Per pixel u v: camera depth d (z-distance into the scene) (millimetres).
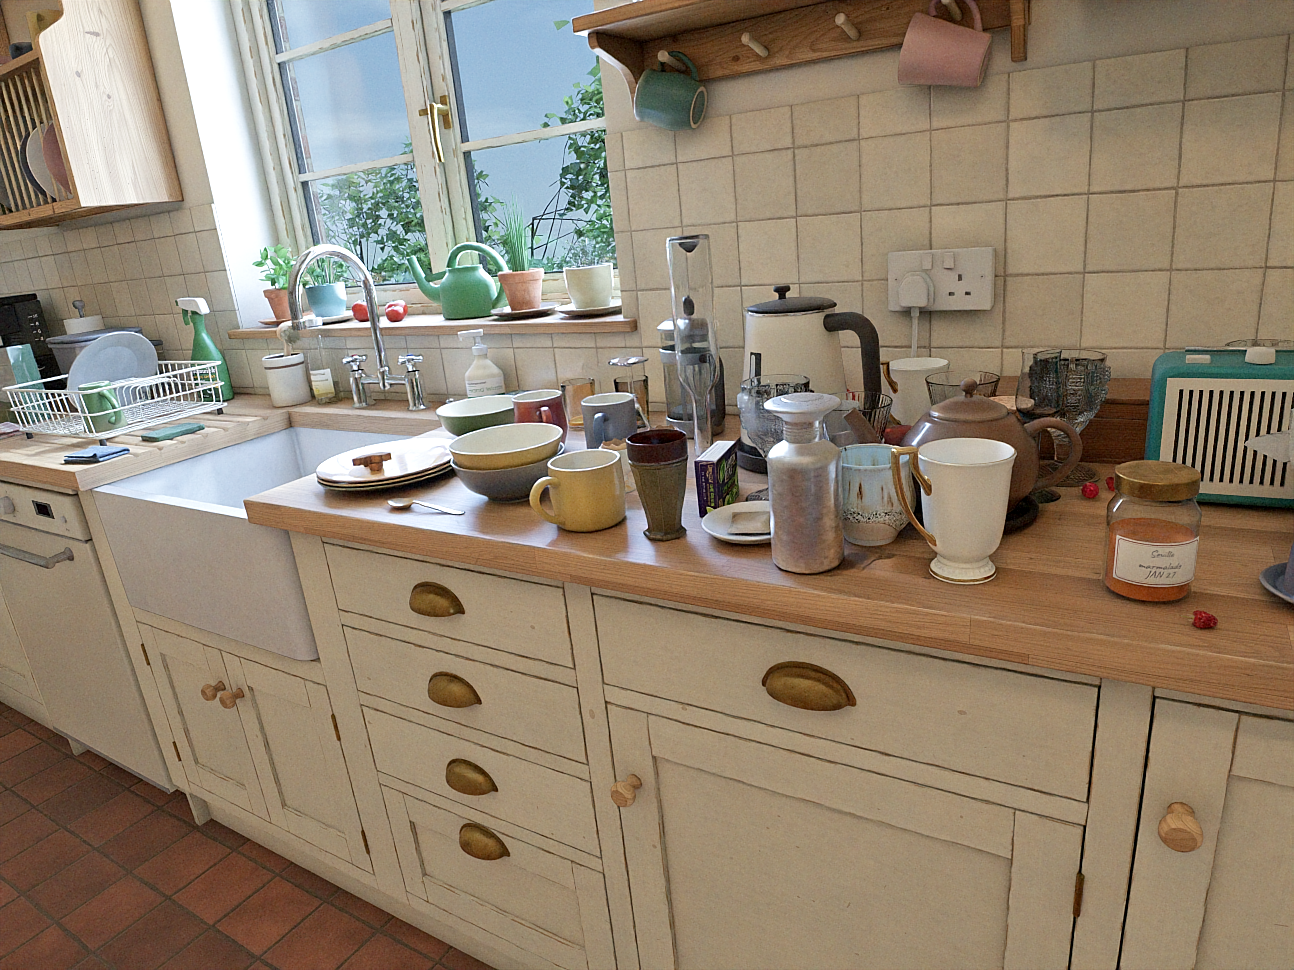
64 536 1734
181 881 1753
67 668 1980
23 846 1900
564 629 1030
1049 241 1121
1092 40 1030
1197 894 715
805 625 844
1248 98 960
